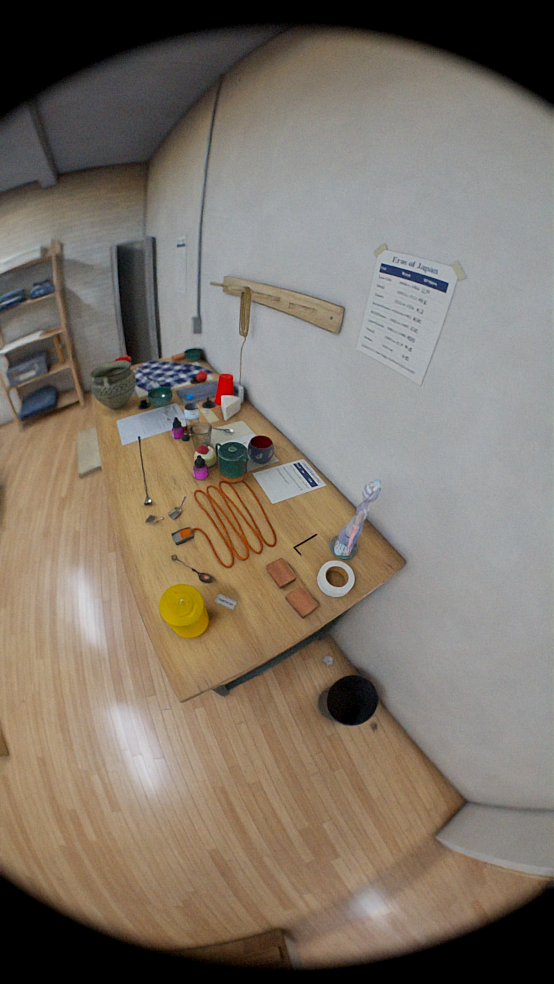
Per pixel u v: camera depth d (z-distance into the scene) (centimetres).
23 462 205.0
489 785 59.8
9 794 39.7
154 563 70.1
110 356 289.9
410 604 84.0
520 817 36.3
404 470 70.5
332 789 87.8
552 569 40.9
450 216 31.1
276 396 110.2
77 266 187.8
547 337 29.5
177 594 55.1
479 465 51.5
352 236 51.4
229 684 110.4
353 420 80.0
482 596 58.9
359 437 80.5
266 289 85.3
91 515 179.6
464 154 18.7
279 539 80.6
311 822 74.2
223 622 62.4
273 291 82.8
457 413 52.0
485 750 62.6
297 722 112.7
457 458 55.8
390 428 69.6
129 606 142.1
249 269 91.2
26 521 164.4
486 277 33.4
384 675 111.2
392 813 75.6
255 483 94.5
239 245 89.2
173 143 88.0
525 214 19.6
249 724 109.8
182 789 80.2
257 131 46.1
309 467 103.0
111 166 117.1
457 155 19.8
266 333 99.5
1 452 210.2
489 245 29.1
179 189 109.3
